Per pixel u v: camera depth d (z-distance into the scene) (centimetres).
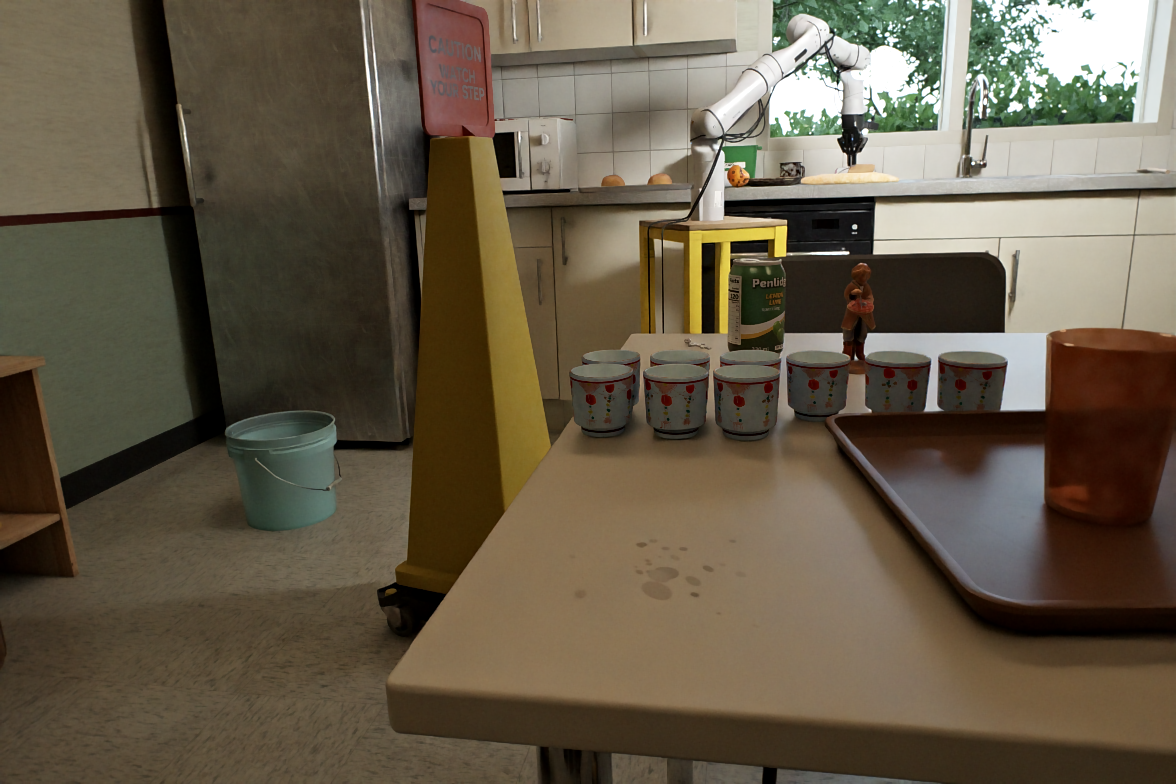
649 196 285.2
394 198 295.8
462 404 168.9
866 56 270.0
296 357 304.9
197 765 142.7
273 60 278.6
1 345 239.9
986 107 291.0
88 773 141.6
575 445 68.1
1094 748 31.0
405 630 181.0
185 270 318.7
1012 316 277.7
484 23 169.0
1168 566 43.4
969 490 54.6
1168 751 30.6
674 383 66.4
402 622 180.1
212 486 278.7
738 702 34.1
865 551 47.3
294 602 198.1
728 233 235.5
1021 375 85.8
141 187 294.8
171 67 309.5
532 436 179.2
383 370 300.0
